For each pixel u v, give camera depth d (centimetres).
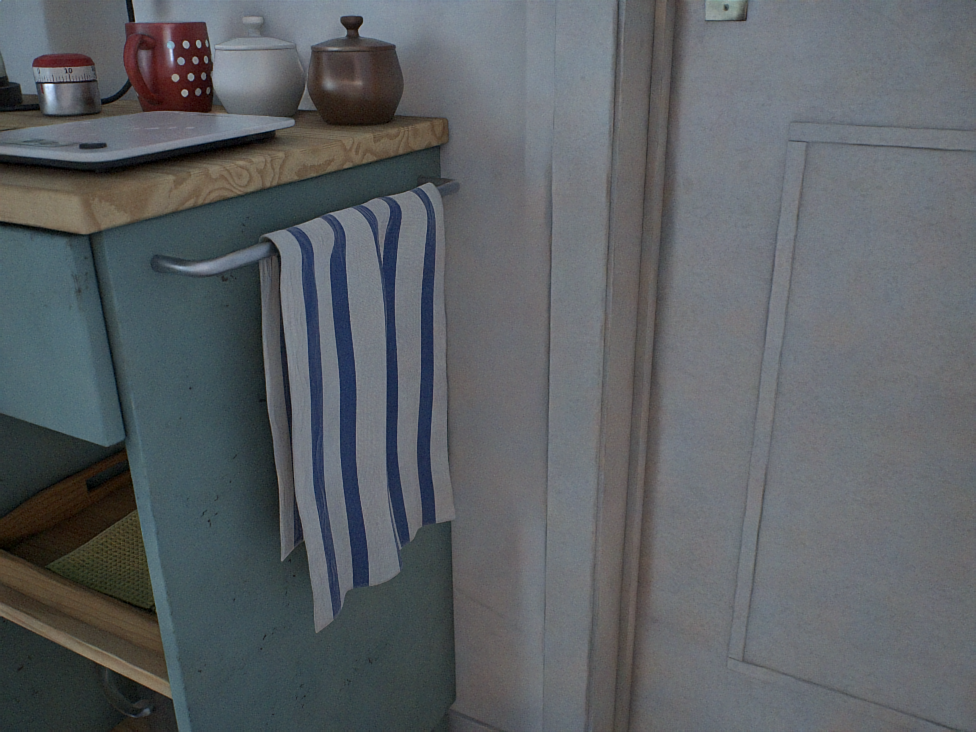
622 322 93.1
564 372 93.7
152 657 79.0
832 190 85.6
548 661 109.0
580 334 91.2
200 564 71.9
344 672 94.0
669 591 110.8
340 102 82.9
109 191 56.9
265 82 87.4
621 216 87.2
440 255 84.1
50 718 104.8
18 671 99.7
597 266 87.7
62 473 100.2
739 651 108.1
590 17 79.7
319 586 77.3
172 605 69.9
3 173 62.5
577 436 95.7
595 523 98.9
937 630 95.4
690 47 87.5
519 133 87.9
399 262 79.9
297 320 67.6
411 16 89.4
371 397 77.0
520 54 85.1
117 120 75.9
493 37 85.8
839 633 101.2
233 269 62.6
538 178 88.6
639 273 95.1
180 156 68.8
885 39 79.1
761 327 93.6
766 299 92.3
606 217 85.6
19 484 95.7
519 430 100.3
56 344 61.8
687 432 102.0
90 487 103.9
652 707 118.5
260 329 73.2
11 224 61.0
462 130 90.9
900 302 86.0
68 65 93.0
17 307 62.6
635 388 100.0
